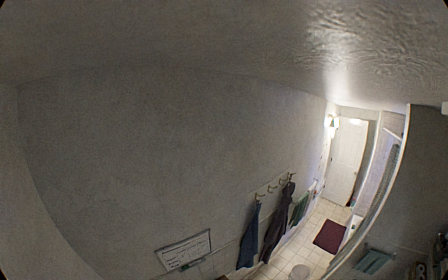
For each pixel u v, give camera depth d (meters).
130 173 0.389
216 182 0.621
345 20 0.100
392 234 0.390
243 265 0.945
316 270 1.200
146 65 0.356
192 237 0.586
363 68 0.236
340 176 2.504
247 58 0.354
